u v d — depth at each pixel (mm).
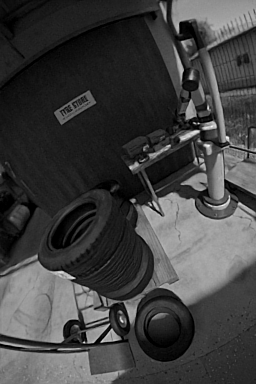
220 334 457
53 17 798
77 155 1592
